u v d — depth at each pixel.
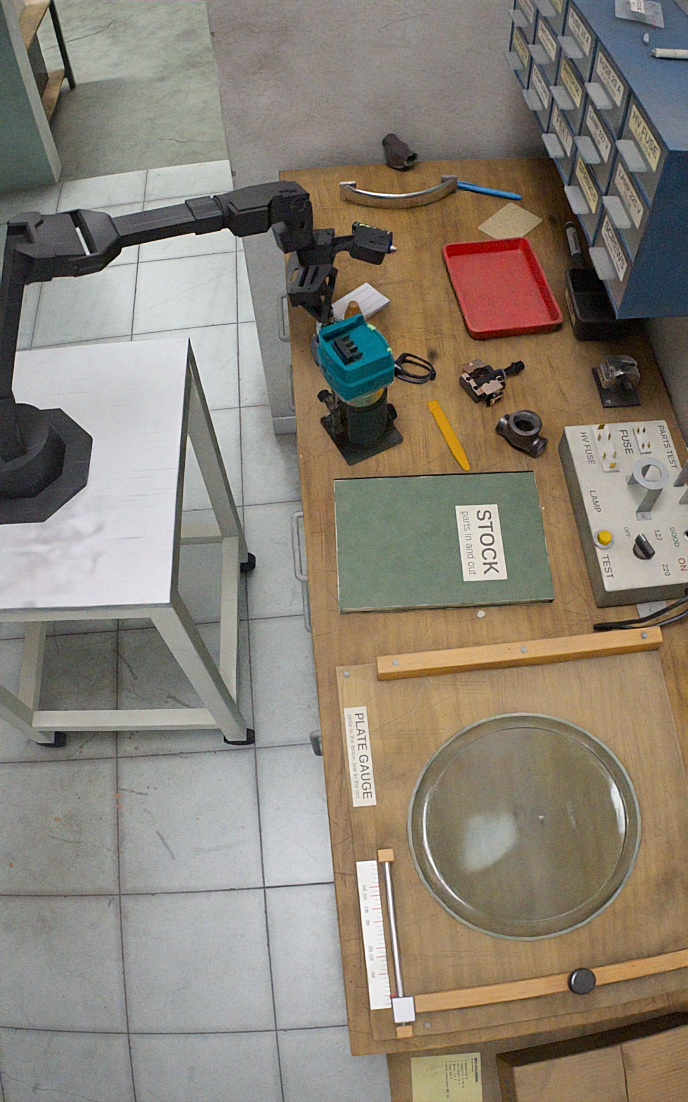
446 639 1.054
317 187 1.452
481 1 1.206
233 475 2.230
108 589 1.156
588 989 0.789
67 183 2.835
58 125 3.027
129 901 1.733
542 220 1.405
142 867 1.769
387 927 0.884
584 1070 0.971
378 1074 1.555
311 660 1.991
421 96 1.385
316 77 1.331
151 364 1.339
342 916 0.901
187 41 3.304
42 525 1.205
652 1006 0.838
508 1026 0.837
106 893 1.741
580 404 1.218
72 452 1.253
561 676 1.016
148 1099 1.522
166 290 2.552
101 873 1.762
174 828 1.811
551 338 1.277
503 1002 0.840
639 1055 0.975
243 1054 1.577
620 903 0.887
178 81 3.135
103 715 1.720
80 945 1.685
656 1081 0.954
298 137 1.447
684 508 1.071
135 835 1.803
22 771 1.869
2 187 2.807
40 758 1.884
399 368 1.226
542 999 0.840
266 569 2.102
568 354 1.262
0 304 0.989
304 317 1.303
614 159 0.892
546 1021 0.838
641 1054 0.976
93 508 1.217
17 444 1.141
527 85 1.174
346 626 1.064
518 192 1.441
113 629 2.034
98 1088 1.529
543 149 1.508
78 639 2.022
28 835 1.799
